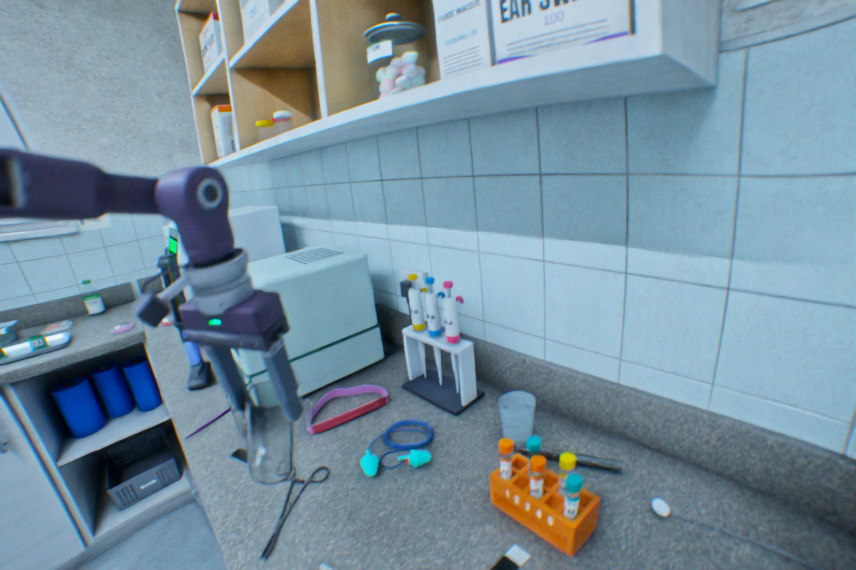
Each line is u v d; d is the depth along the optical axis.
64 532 1.269
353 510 0.546
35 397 1.269
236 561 0.463
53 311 1.537
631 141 0.523
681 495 0.499
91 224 1.603
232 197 1.991
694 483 0.515
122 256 1.713
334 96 0.621
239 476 0.620
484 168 0.732
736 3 0.389
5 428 1.134
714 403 0.522
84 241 1.595
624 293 0.595
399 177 0.918
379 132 0.849
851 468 0.410
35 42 1.420
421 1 0.708
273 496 0.576
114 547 1.415
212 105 1.331
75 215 0.266
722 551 0.417
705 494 0.494
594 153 0.570
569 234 0.640
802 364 0.430
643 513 0.483
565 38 0.366
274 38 0.775
